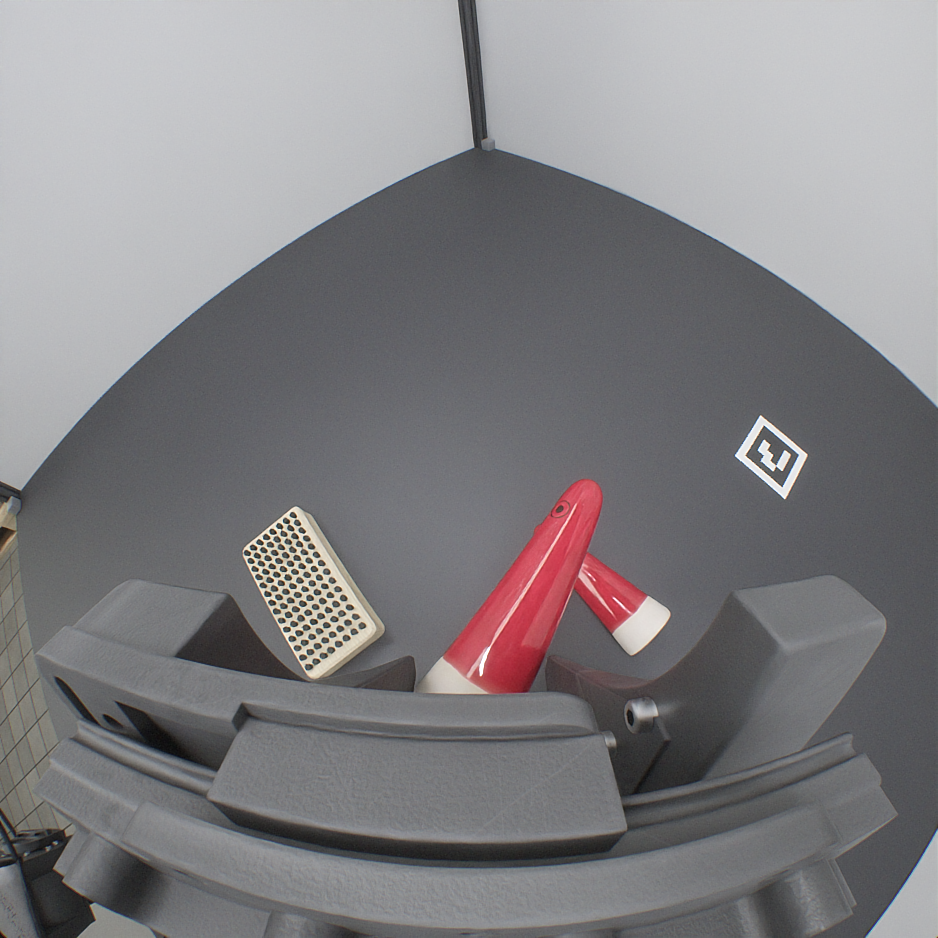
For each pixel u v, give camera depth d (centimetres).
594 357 34.7
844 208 25.8
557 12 30.6
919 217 19.4
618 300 37.7
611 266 40.2
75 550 31.5
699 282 38.2
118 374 42.1
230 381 38.6
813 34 15.4
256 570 26.4
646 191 44.4
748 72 23.1
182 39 21.0
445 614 26.4
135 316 39.5
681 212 42.8
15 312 26.1
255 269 48.1
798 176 27.6
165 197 32.9
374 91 40.5
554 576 13.2
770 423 29.9
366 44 34.3
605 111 38.9
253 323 42.5
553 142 48.8
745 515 26.8
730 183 34.6
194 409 37.6
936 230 18.6
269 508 31.4
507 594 13.2
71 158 21.7
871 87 15.1
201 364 40.7
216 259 43.4
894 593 21.6
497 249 43.1
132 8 14.9
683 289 37.8
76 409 39.4
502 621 12.6
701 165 35.7
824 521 25.5
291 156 40.6
